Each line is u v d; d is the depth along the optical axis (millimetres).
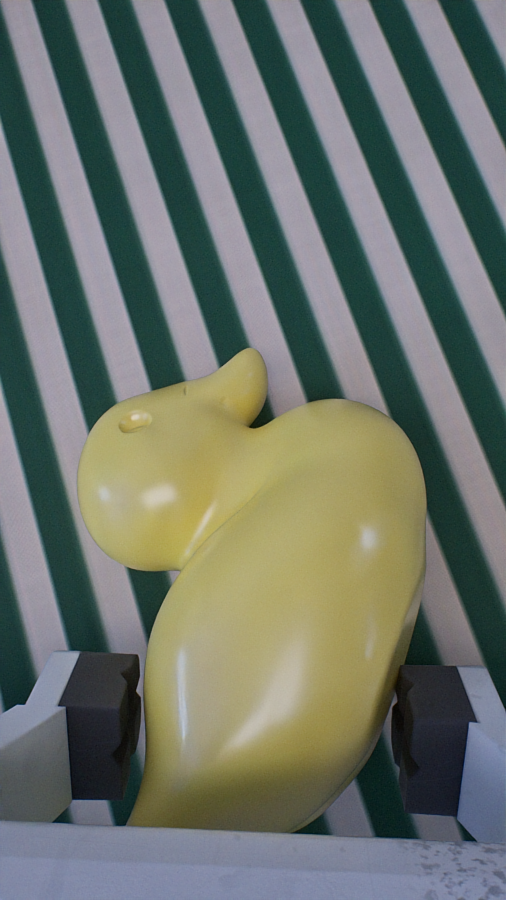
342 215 174
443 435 162
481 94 179
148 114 182
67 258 175
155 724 115
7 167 181
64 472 164
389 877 78
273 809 107
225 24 187
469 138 177
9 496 163
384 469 124
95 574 159
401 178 175
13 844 81
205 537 132
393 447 128
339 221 174
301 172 177
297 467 126
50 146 182
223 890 76
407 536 120
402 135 178
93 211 177
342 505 116
